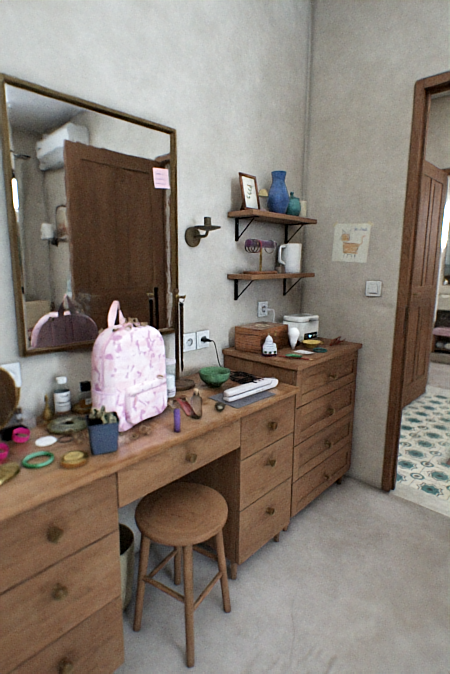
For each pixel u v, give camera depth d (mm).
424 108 1881
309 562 1689
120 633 1134
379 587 1561
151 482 1149
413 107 1891
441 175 3444
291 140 2197
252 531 1572
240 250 1998
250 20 1848
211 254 1851
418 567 1664
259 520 1600
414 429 3050
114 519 1068
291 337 1956
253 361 1866
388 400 2148
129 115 1418
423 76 1841
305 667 1250
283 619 1418
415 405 3567
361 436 2280
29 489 907
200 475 1629
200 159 1729
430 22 1795
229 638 1345
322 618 1423
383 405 2167
